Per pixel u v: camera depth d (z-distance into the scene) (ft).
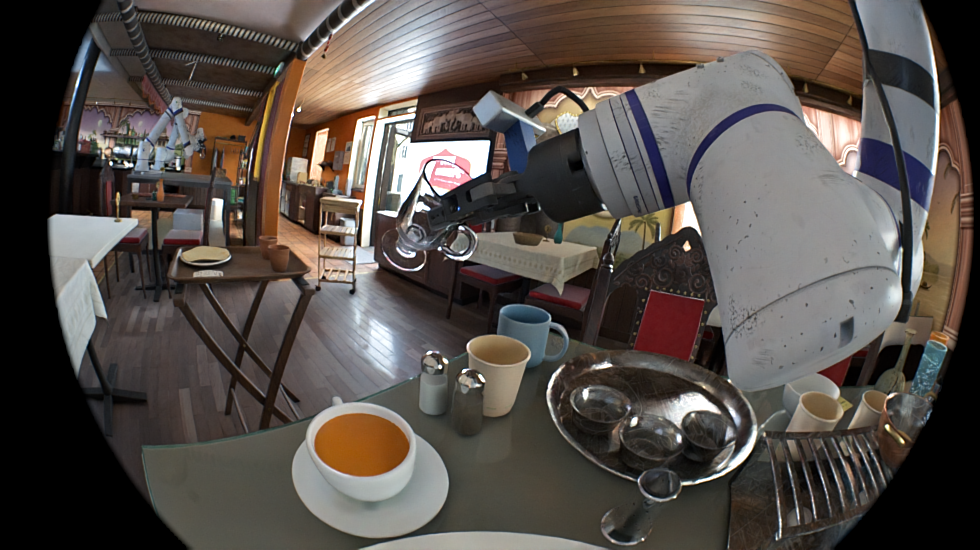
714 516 0.381
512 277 7.102
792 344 0.181
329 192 14.415
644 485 0.432
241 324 4.059
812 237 0.204
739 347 0.267
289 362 3.691
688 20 4.147
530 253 5.439
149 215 7.289
